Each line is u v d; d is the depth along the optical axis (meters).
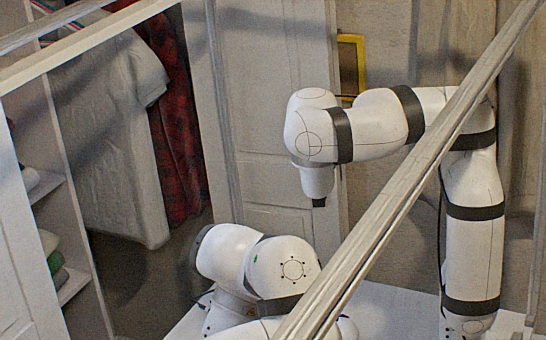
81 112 2.026
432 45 1.708
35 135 1.951
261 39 1.786
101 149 2.059
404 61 1.875
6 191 1.353
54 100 2.052
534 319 1.497
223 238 0.967
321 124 1.043
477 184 1.024
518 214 1.805
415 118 1.064
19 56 1.839
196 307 1.663
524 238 1.961
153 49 1.960
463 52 1.669
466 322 1.116
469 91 0.742
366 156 1.059
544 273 1.983
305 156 1.070
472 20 1.637
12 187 1.366
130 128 1.952
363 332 1.541
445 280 1.193
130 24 1.038
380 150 1.050
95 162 2.095
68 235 2.088
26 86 1.878
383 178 2.068
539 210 1.393
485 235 1.037
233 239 0.964
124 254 2.633
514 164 1.737
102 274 2.745
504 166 1.740
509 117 1.678
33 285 1.450
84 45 0.963
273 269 0.846
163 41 1.955
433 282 2.160
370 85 1.950
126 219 2.151
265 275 0.851
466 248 1.051
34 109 1.905
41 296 1.475
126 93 1.910
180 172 2.112
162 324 2.727
